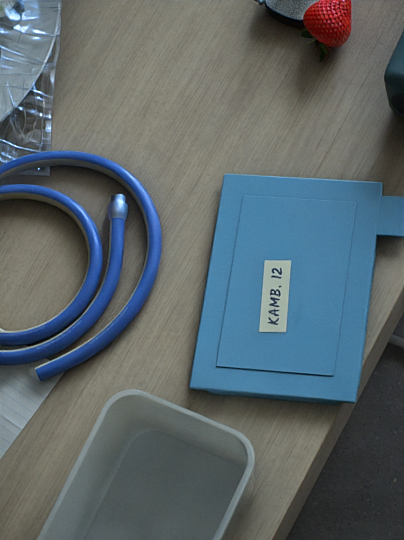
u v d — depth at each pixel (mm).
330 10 1354
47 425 1306
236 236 1325
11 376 1329
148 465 1276
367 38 1386
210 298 1308
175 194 1364
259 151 1364
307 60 1389
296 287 1296
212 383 1280
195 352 1293
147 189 1371
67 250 1364
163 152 1382
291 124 1368
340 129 1357
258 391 1270
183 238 1347
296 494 1246
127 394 1303
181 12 1433
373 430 2042
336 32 1354
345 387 1257
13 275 1365
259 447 1264
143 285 1323
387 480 2014
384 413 2048
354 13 1398
